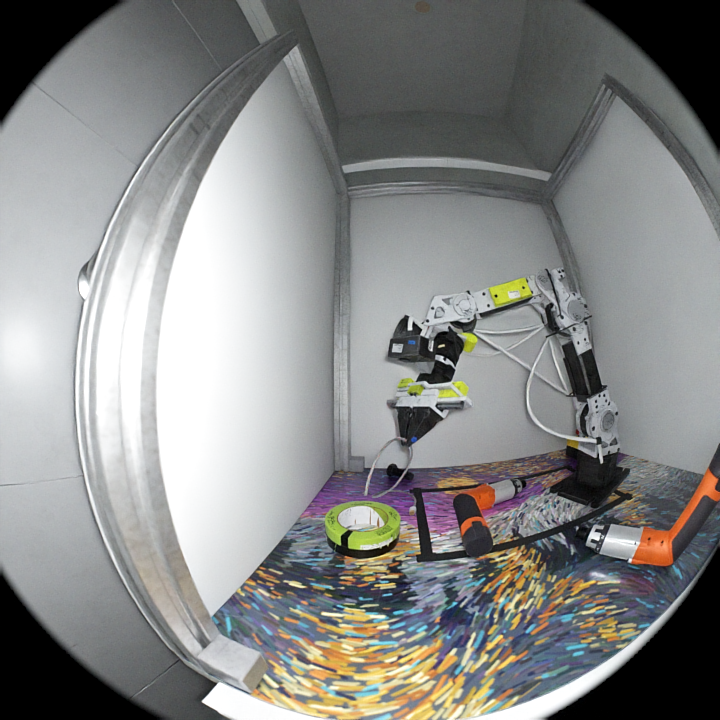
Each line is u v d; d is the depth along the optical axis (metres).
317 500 0.420
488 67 0.553
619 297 0.357
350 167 0.636
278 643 0.089
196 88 0.196
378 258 0.701
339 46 0.575
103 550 0.096
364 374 0.660
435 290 0.654
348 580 0.194
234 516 0.192
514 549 0.195
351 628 0.117
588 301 0.501
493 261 0.630
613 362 0.398
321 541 0.279
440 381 0.374
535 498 0.307
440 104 0.958
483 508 0.322
